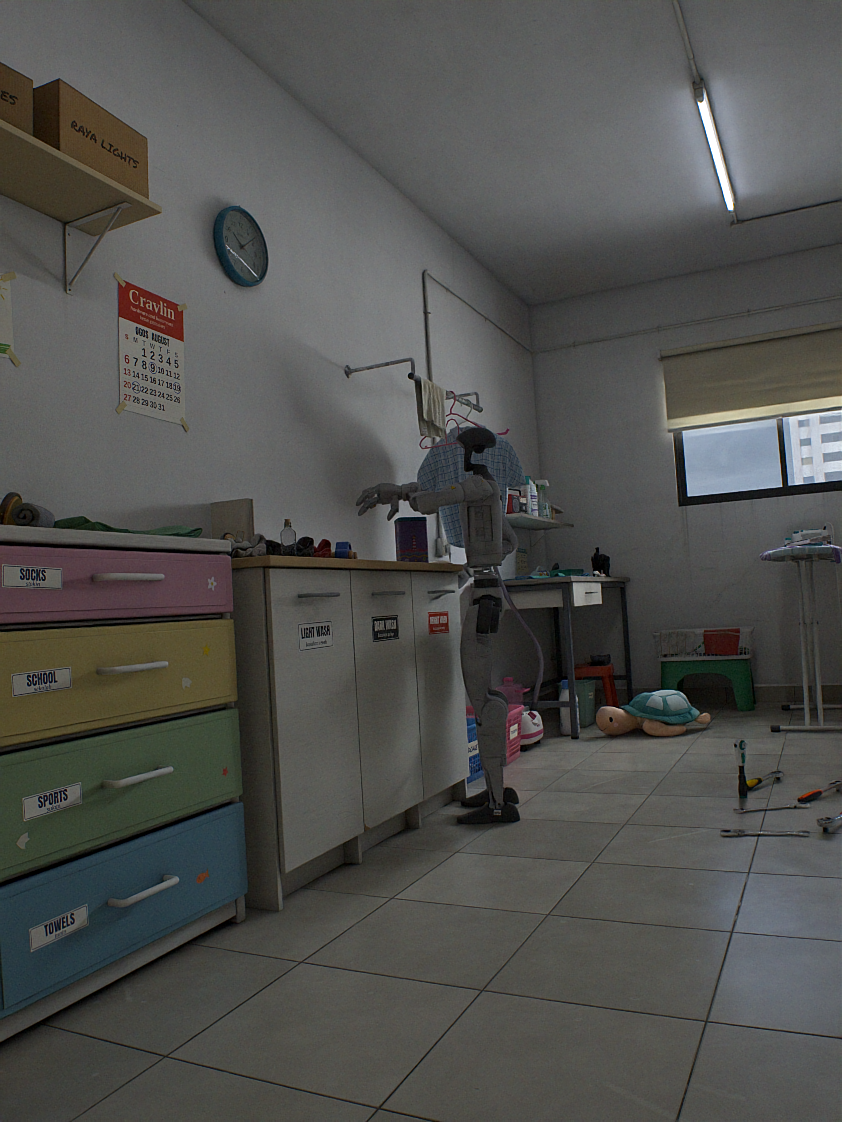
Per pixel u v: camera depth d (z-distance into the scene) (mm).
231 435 2797
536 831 2606
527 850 2412
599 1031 1366
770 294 5202
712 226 4720
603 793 3056
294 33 2922
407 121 3524
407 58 3102
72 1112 1203
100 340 2304
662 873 2134
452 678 3002
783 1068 1213
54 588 1538
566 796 3044
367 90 3288
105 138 2052
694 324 5402
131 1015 1511
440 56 3101
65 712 1538
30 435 2073
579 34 3012
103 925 1572
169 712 1785
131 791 1666
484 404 4954
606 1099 1172
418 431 4108
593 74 3259
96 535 1653
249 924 1949
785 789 2921
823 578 5033
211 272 2764
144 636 1734
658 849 2338
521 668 5173
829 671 5004
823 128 3718
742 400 5225
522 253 4973
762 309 5203
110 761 1624
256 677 2071
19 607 1467
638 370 5553
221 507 2635
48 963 1454
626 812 2764
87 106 1999
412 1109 1179
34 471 2076
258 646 2071
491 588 2862
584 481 5693
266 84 3136
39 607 1505
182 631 1837
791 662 5099
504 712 2750
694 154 3912
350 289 3605
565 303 5782
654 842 2407
